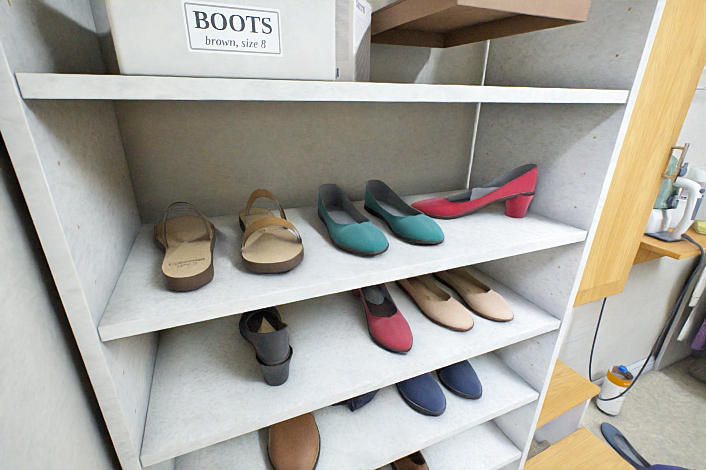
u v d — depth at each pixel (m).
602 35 0.560
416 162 0.833
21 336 0.285
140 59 0.293
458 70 0.789
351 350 0.610
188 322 0.387
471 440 0.878
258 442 0.656
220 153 0.654
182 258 0.454
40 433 0.292
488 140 0.816
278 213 0.696
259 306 0.415
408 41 0.685
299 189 0.741
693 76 0.865
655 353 1.857
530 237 0.593
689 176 1.247
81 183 0.367
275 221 0.496
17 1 0.284
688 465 1.384
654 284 1.561
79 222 0.346
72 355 0.369
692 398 1.696
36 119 0.287
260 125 0.664
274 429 0.638
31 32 0.301
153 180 0.626
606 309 1.468
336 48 0.471
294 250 0.488
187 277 0.406
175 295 0.408
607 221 0.937
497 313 0.688
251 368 0.567
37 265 0.325
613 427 1.511
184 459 0.624
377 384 0.549
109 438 0.436
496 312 0.690
